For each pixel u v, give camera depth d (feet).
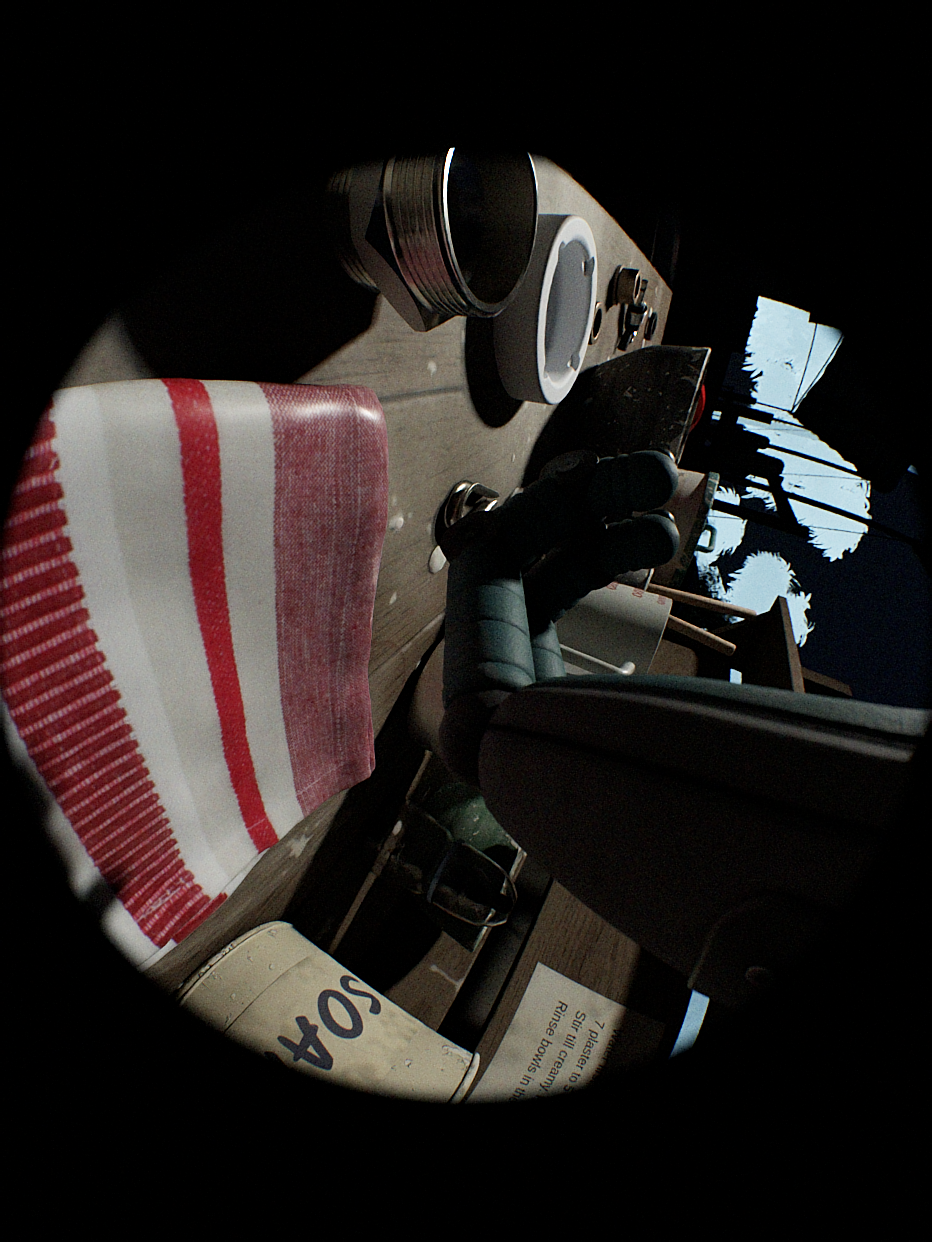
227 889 0.454
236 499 0.320
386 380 0.489
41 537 0.210
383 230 0.285
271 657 0.441
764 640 2.506
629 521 0.284
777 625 2.358
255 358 0.335
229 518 0.324
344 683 0.545
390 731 0.859
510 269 0.395
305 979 0.566
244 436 0.302
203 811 0.422
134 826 0.342
